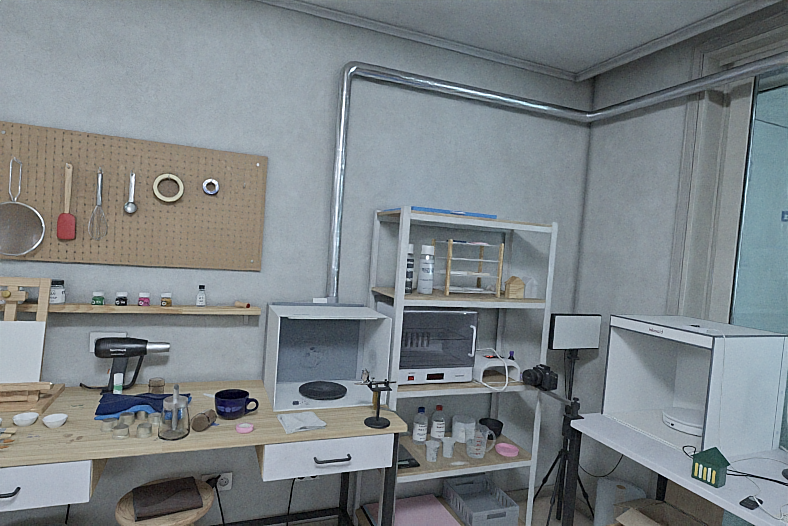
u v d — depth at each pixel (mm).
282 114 1944
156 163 1768
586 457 2453
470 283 2334
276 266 1977
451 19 1978
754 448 1554
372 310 1927
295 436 1434
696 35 2008
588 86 2522
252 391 1797
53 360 1705
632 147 2286
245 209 1898
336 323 1973
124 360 1675
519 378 2079
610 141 2415
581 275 2553
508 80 2335
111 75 1711
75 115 1678
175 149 1789
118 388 1591
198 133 1831
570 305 2580
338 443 1490
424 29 2087
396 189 2154
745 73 1719
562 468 2278
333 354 1977
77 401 1567
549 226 2050
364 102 2069
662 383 1940
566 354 2594
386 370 1760
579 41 2091
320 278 2051
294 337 1911
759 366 1534
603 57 2238
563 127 2480
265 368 1859
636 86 2282
